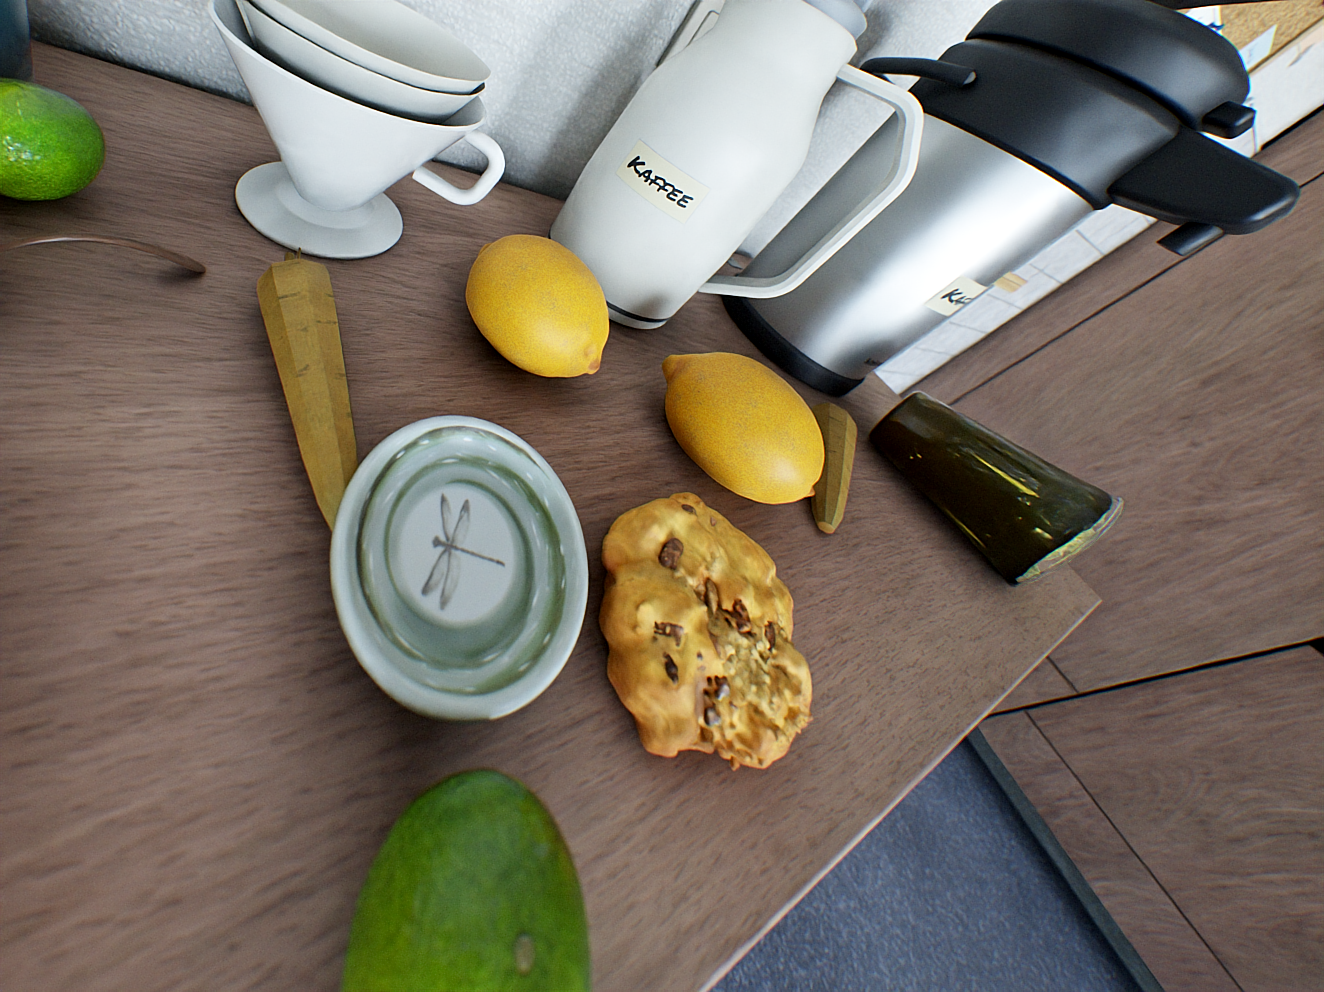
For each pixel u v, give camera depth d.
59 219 0.205
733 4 0.291
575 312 0.232
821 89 0.283
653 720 0.151
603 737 0.154
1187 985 0.888
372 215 0.303
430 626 0.147
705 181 0.289
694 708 0.152
